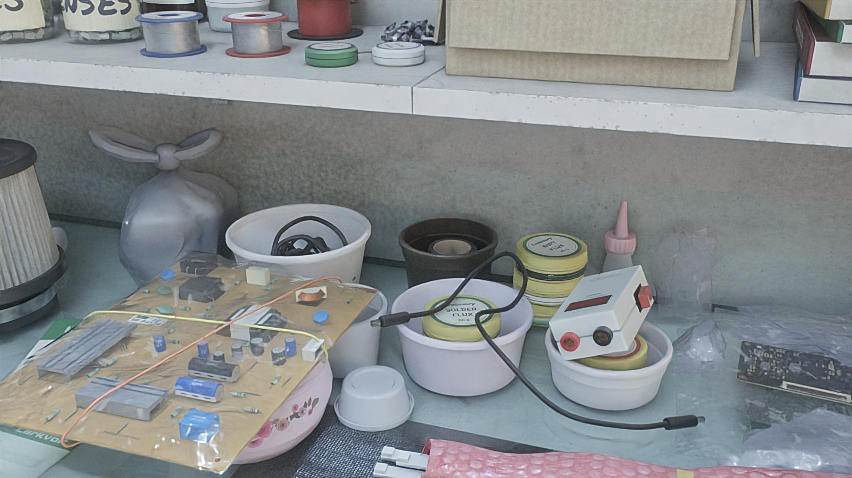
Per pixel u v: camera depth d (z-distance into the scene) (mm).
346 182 909
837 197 746
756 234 782
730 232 789
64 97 994
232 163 950
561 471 538
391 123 864
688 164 778
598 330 611
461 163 855
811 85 512
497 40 573
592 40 553
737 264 799
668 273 825
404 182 885
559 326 632
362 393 631
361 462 591
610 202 817
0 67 684
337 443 611
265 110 908
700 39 531
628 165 797
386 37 726
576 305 644
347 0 759
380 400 626
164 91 640
